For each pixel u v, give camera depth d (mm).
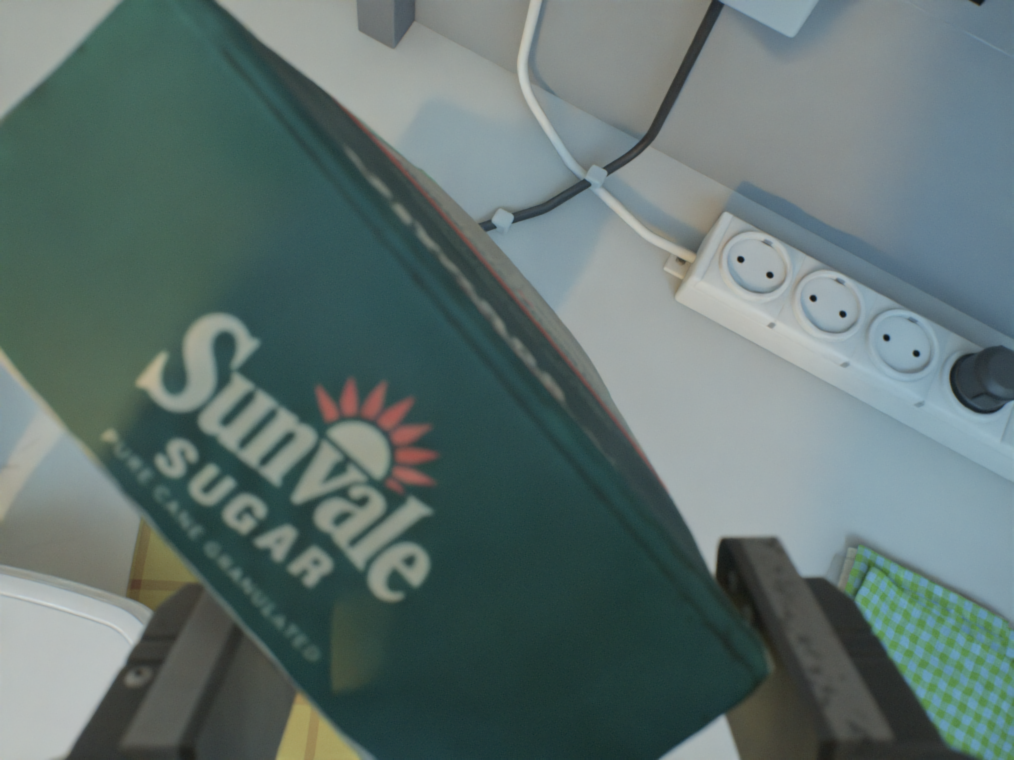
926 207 539
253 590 86
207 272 82
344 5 625
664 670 85
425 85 614
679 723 86
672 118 583
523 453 82
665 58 538
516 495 83
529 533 83
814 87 501
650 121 596
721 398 570
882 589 523
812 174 563
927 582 540
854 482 563
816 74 492
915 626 526
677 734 86
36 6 597
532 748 86
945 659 522
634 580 84
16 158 82
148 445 84
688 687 85
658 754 86
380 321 81
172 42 79
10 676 409
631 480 110
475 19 594
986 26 418
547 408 83
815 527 551
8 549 494
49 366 84
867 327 552
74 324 83
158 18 79
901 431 578
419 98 610
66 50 590
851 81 484
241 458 84
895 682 89
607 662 85
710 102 552
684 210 608
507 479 83
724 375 575
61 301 83
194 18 79
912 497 565
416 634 85
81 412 84
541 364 116
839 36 463
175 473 84
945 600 537
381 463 83
